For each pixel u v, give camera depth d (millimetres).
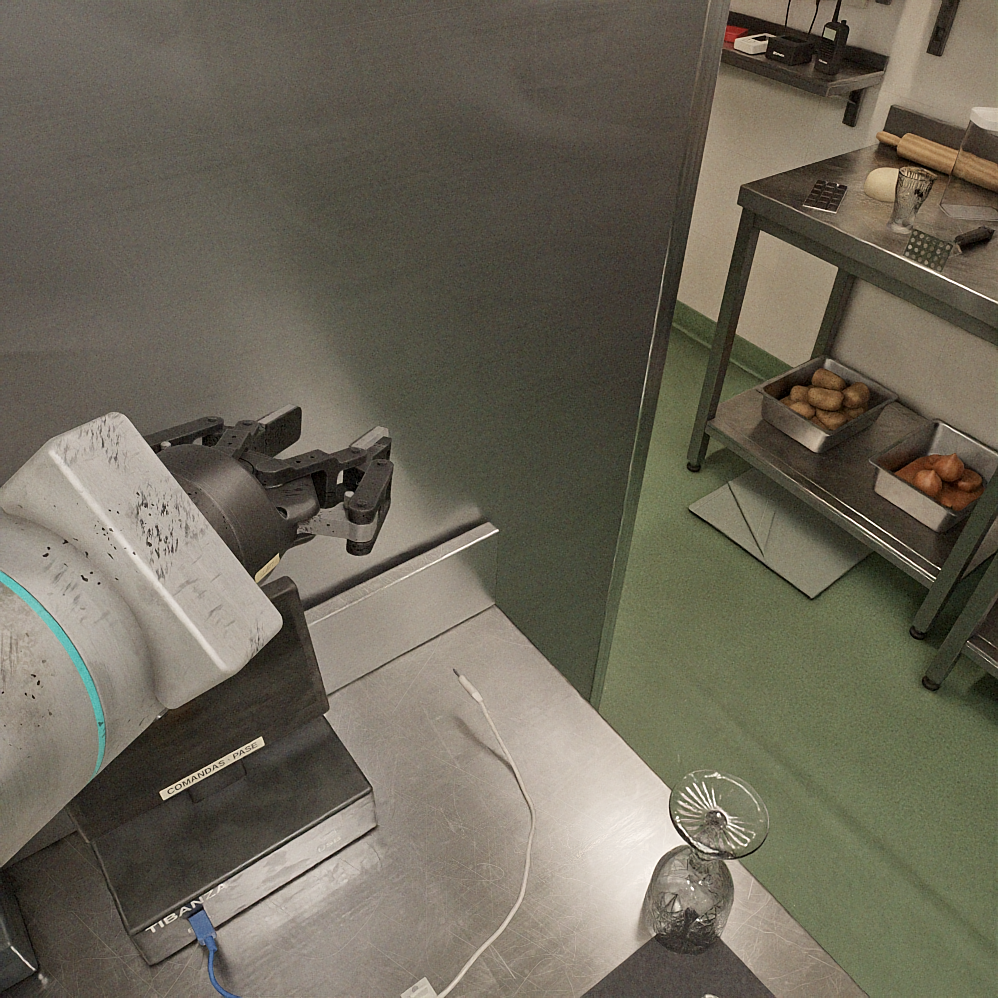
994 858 1691
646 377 962
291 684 713
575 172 724
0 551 257
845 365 2493
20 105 451
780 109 2498
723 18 725
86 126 477
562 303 807
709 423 2429
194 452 361
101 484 268
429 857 763
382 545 847
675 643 2085
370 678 907
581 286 810
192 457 357
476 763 835
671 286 894
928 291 1723
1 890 679
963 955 1549
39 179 478
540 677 914
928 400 2473
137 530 271
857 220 1875
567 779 825
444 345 745
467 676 912
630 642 2083
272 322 626
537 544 1020
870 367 2592
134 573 268
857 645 2094
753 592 2217
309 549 786
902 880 1655
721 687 1991
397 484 810
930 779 1823
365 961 695
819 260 2593
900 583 2254
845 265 1876
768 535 2353
